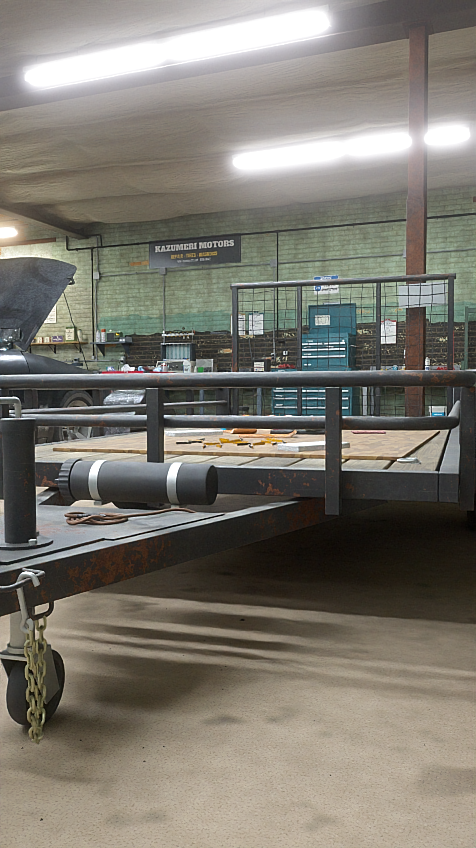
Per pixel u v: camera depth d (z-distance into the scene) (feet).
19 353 18.501
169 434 10.595
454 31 17.270
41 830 3.666
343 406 31.243
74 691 5.363
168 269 35.810
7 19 16.736
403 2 16.044
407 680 5.540
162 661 5.950
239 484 6.623
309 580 8.467
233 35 16.502
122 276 36.779
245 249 34.272
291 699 5.208
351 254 32.448
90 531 5.087
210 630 6.715
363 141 23.895
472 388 6.307
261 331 34.107
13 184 29.799
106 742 4.582
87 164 27.159
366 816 3.775
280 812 3.814
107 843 3.558
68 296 38.022
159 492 6.074
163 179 27.637
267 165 26.189
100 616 7.146
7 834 3.634
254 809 3.842
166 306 35.951
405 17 16.044
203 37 16.798
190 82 19.880
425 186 16.199
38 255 38.596
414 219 16.021
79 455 7.913
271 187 30.089
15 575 4.081
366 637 6.507
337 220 32.609
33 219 33.184
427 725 4.796
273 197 30.967
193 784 4.089
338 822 3.723
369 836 3.606
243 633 6.628
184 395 35.842
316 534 11.169
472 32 17.291
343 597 7.767
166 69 17.973
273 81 19.968
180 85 20.233
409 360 16.218
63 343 37.458
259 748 4.497
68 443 9.761
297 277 33.415
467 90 19.755
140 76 18.367
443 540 10.685
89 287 37.530
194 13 16.494
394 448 8.187
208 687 5.425
